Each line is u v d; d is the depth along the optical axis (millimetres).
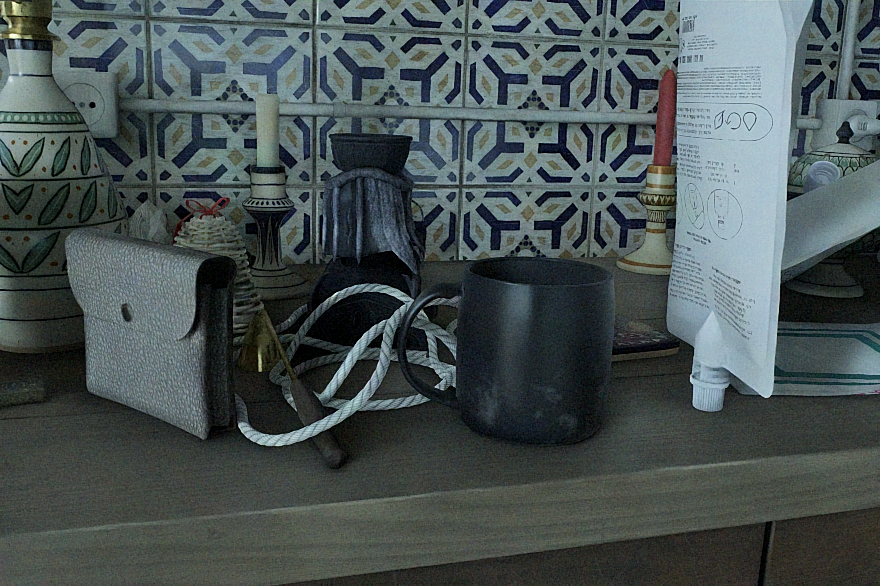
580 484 443
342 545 413
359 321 649
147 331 479
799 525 518
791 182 889
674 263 573
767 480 478
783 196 457
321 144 950
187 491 414
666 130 967
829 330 743
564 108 1021
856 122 1078
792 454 482
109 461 444
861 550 538
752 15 455
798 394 576
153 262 466
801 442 499
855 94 1132
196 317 458
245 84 913
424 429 501
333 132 950
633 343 653
